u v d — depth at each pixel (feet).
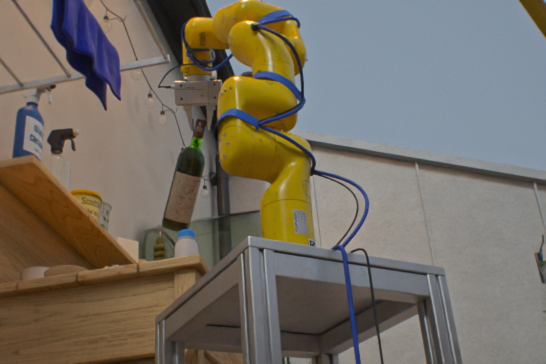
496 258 12.239
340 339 4.489
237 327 4.443
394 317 4.090
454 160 12.971
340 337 4.492
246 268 3.372
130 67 5.343
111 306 4.730
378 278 3.699
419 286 3.815
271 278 3.368
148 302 4.693
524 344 11.549
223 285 3.576
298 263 3.491
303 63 5.149
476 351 11.643
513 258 12.184
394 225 12.845
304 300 4.105
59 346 4.677
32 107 5.744
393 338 11.984
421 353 11.793
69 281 4.776
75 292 4.825
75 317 4.745
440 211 12.795
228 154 4.315
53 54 5.178
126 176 8.702
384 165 13.395
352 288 3.625
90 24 4.798
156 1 11.068
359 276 3.643
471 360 11.597
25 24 6.607
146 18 4.928
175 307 4.063
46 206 5.931
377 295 3.745
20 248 5.699
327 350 4.595
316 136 13.728
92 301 4.772
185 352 4.465
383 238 12.778
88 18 4.788
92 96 7.993
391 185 13.192
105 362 4.711
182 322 3.956
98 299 4.770
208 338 4.296
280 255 3.459
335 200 13.275
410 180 13.164
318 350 4.640
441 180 13.048
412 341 11.904
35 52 6.726
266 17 5.262
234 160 4.298
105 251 6.791
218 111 4.565
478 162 12.866
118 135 8.642
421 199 12.962
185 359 4.445
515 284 11.989
